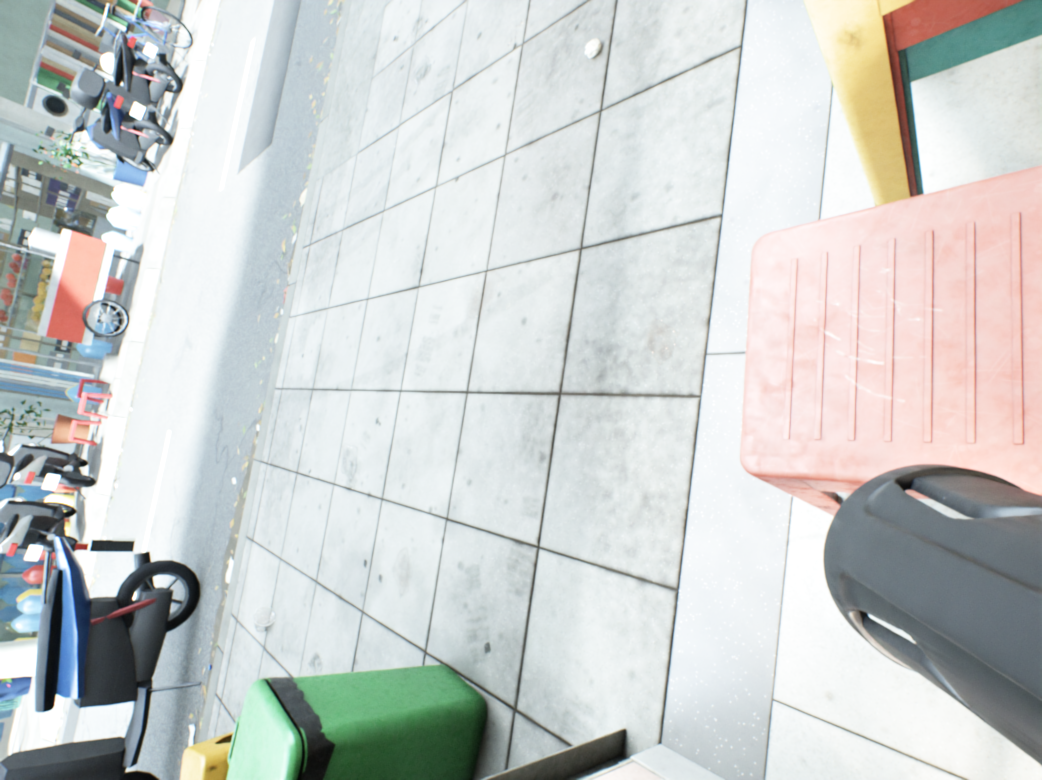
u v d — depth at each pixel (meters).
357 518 2.103
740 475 1.063
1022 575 0.070
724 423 1.105
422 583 1.736
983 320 0.478
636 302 1.321
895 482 0.110
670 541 1.145
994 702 0.071
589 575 1.278
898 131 0.681
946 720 0.786
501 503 1.537
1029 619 0.063
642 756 1.023
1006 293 0.470
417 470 1.869
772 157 1.132
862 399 0.535
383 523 1.963
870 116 0.667
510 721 1.372
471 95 2.048
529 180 1.704
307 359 2.745
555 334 1.501
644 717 1.118
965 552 0.081
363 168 2.662
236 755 1.236
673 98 1.349
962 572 0.076
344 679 1.356
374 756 1.198
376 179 2.531
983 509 0.088
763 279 0.628
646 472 1.217
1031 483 0.437
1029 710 0.064
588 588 1.273
